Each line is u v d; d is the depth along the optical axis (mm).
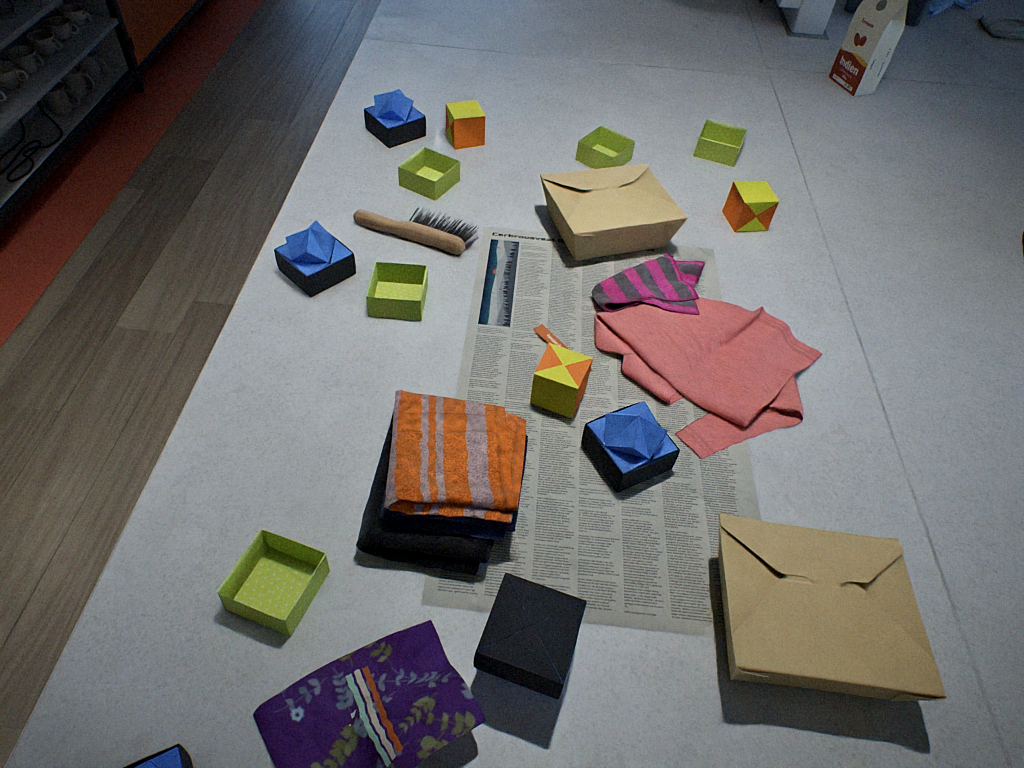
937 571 751
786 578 664
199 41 3367
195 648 656
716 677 665
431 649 663
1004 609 727
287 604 686
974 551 769
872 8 1363
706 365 915
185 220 2494
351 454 804
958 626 713
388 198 1126
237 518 744
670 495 792
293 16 3603
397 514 697
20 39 2583
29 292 2218
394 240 1058
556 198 1048
